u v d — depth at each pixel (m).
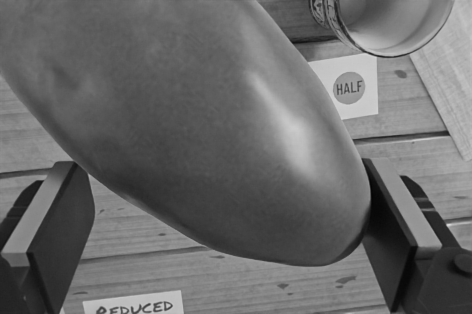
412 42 0.287
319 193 0.092
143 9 0.088
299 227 0.093
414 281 0.091
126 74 0.087
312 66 0.395
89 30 0.088
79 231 0.114
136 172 0.092
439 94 0.414
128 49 0.087
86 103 0.090
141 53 0.087
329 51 0.394
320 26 0.386
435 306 0.075
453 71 0.403
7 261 0.083
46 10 0.090
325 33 0.388
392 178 0.109
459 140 0.432
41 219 0.095
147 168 0.091
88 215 0.121
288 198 0.091
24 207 0.104
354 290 0.483
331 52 0.395
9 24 0.093
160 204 0.094
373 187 0.110
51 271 0.095
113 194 0.419
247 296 0.472
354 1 0.375
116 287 0.453
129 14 0.087
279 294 0.475
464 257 0.082
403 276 0.094
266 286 0.470
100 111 0.089
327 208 0.093
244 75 0.088
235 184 0.090
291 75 0.094
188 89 0.088
